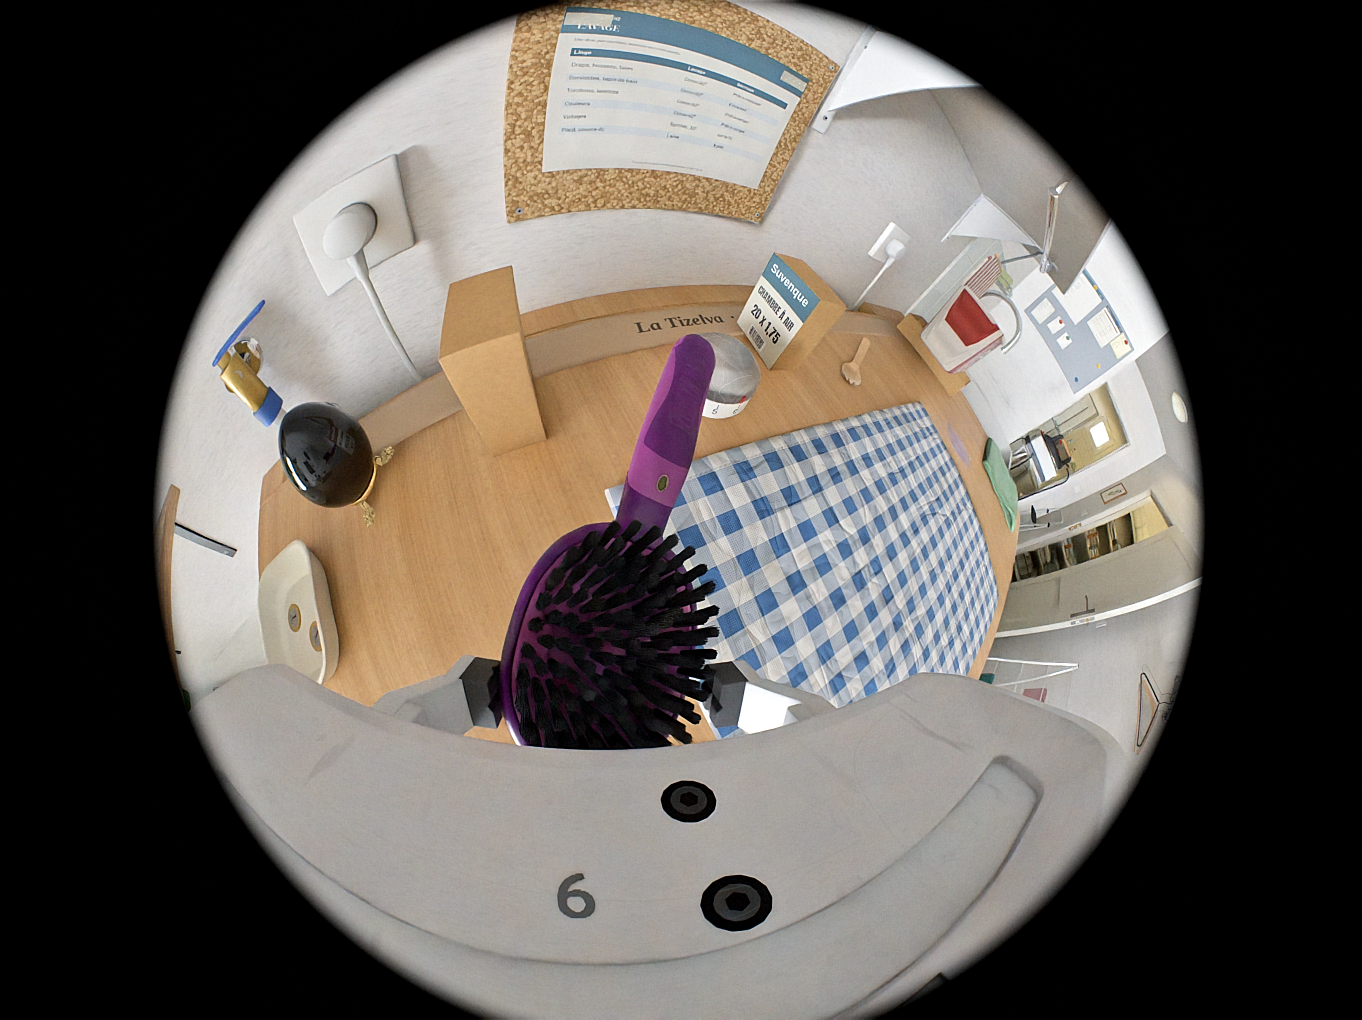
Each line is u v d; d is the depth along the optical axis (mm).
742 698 83
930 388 397
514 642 77
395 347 141
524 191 105
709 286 296
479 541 160
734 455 215
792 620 189
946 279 397
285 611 84
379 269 87
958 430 387
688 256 246
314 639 92
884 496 250
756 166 139
